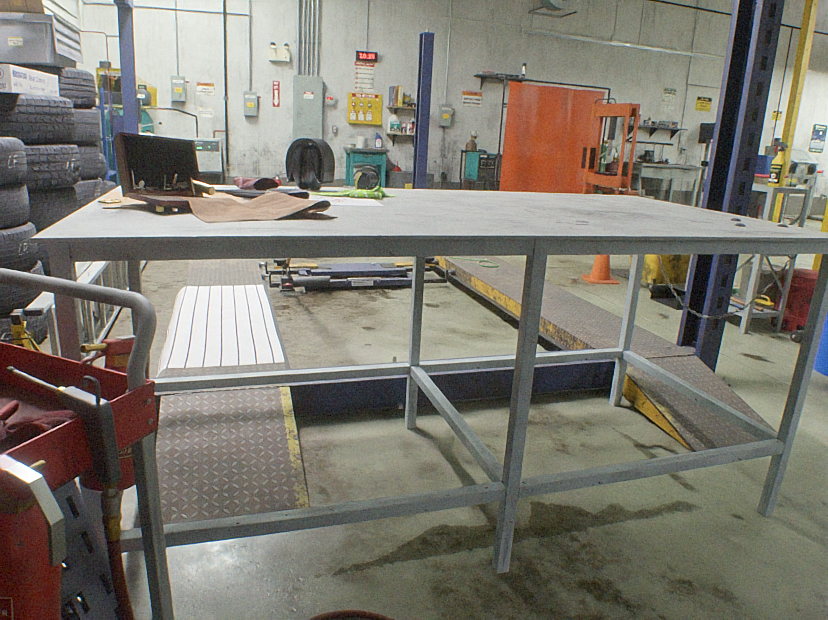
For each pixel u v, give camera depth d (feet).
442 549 5.402
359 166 29.117
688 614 4.717
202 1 24.976
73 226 3.637
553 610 4.727
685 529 5.824
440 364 7.487
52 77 11.620
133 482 3.105
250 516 4.328
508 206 5.920
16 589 1.894
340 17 26.847
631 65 31.904
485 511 5.998
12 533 1.860
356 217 4.587
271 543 5.350
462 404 8.409
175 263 15.937
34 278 2.970
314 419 7.739
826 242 5.191
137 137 4.662
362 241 3.898
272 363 8.012
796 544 5.624
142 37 24.690
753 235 4.899
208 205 4.447
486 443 7.359
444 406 6.303
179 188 4.942
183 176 5.006
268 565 5.070
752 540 5.675
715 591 4.981
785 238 4.920
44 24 11.562
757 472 6.931
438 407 6.424
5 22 11.354
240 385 6.779
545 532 5.708
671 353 9.220
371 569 5.099
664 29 31.869
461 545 5.469
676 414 7.861
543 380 8.560
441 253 4.091
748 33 8.544
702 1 32.066
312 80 26.847
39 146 10.487
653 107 33.063
